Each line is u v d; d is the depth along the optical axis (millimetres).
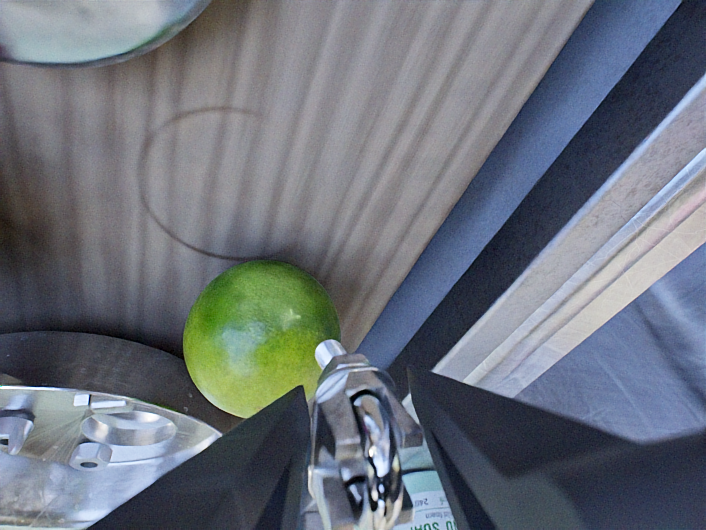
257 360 130
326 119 131
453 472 82
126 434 219
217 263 167
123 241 154
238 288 138
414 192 155
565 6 117
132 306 178
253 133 132
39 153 128
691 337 487
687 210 145
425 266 253
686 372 461
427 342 219
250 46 114
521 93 133
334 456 80
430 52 121
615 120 141
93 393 146
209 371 133
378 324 297
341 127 134
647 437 364
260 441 76
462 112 135
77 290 168
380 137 138
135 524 55
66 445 230
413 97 130
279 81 122
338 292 188
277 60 118
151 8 86
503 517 54
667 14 140
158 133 128
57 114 120
